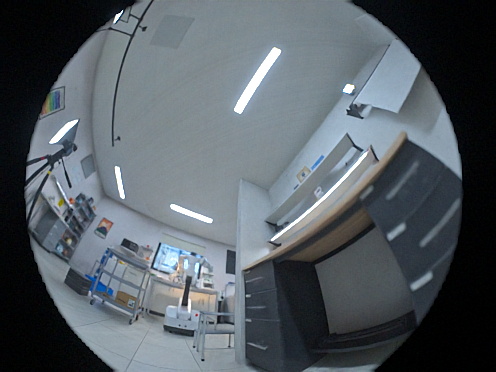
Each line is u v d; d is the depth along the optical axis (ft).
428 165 0.423
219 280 10.779
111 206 9.013
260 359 1.147
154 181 8.348
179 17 1.694
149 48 2.605
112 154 6.423
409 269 0.419
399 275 0.971
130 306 2.461
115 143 5.920
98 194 7.927
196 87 4.661
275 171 8.007
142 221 10.509
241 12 1.937
